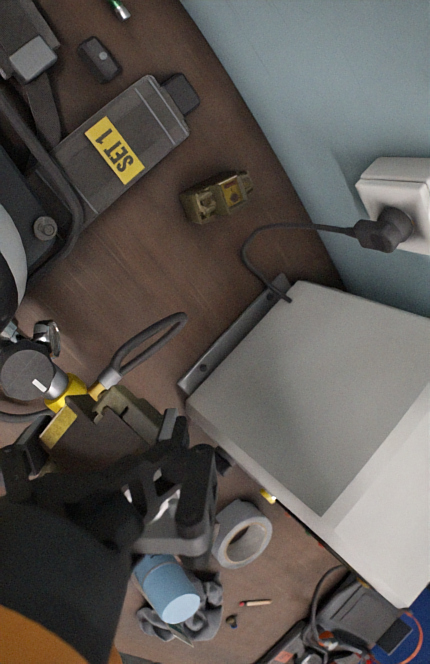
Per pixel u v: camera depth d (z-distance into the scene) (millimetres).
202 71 503
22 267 334
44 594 121
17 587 118
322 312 573
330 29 357
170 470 223
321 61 400
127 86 466
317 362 521
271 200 607
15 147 430
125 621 708
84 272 509
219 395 580
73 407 254
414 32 295
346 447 424
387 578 493
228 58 497
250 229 604
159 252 548
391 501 427
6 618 108
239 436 513
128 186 483
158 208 530
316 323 566
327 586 1017
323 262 688
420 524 489
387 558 471
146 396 599
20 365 334
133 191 509
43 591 122
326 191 573
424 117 361
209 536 183
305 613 1011
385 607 1196
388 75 354
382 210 435
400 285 605
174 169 525
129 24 443
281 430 484
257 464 473
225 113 535
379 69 356
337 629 1078
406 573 522
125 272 534
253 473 480
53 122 429
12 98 411
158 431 241
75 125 453
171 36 470
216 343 624
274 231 625
